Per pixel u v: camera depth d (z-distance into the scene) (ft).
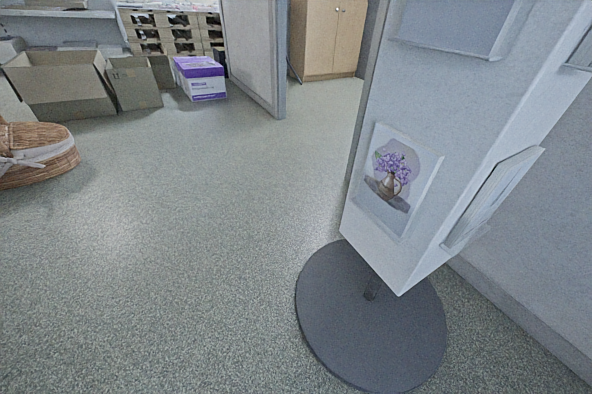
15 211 3.170
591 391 2.042
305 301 2.389
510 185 1.161
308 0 7.439
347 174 4.202
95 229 3.028
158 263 2.714
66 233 2.950
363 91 3.312
